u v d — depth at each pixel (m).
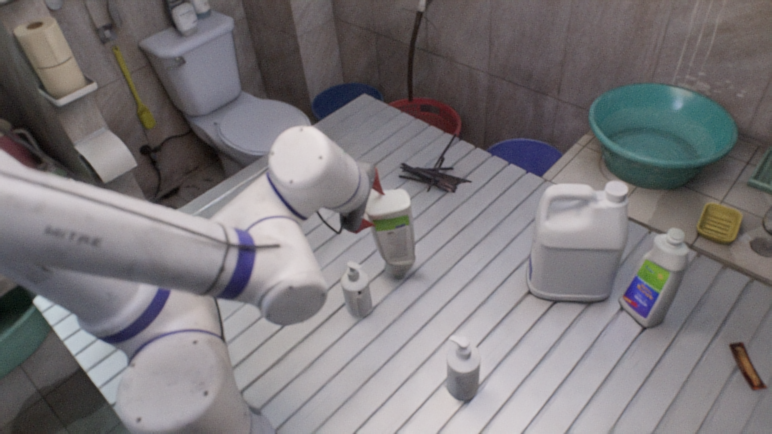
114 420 1.968
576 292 1.243
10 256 0.588
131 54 2.378
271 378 1.191
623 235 1.121
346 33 2.651
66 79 1.580
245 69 2.851
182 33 2.333
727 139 1.498
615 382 1.131
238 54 2.780
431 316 1.273
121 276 0.660
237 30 2.718
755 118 1.628
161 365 0.847
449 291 1.319
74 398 2.040
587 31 1.826
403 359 1.201
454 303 1.294
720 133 1.553
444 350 1.209
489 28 2.081
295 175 0.837
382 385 1.162
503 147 2.217
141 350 0.891
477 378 1.089
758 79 1.563
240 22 2.710
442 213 1.502
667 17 1.632
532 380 1.146
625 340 1.196
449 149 1.692
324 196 0.893
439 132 1.754
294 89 2.802
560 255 1.170
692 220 1.473
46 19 1.535
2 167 0.575
